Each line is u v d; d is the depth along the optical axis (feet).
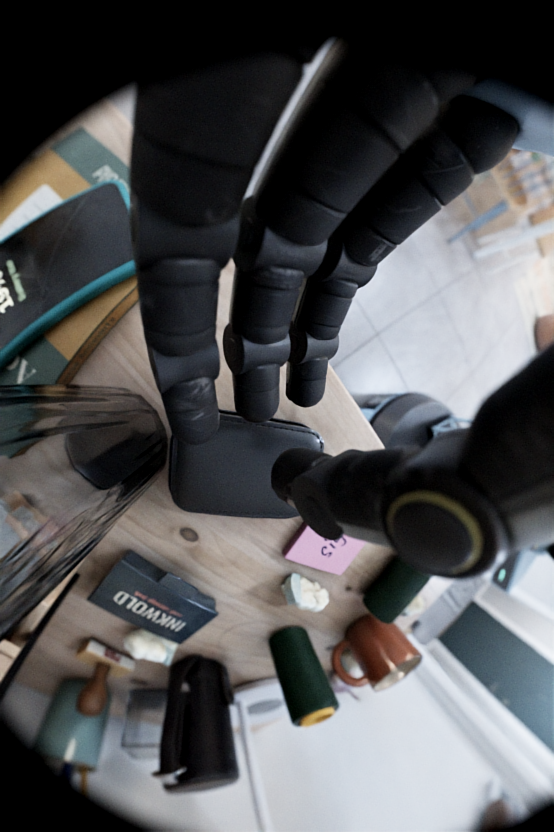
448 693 3.526
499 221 3.748
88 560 0.420
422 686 3.854
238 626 0.666
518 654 5.551
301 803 0.621
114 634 0.481
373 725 1.804
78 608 0.418
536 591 4.052
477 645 6.812
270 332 0.232
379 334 3.220
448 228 3.199
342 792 0.804
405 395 2.787
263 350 0.253
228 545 0.582
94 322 0.293
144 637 0.480
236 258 0.175
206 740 0.353
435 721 2.611
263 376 0.275
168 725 0.329
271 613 0.707
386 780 1.052
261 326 0.223
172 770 0.223
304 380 0.346
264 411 0.308
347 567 0.787
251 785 0.374
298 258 0.176
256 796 0.336
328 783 0.848
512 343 4.872
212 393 0.244
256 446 0.465
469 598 8.180
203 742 0.344
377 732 1.709
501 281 4.195
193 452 0.415
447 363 3.945
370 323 3.121
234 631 0.665
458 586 7.001
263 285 0.186
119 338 0.359
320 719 0.478
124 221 0.233
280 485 0.282
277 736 1.083
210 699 0.488
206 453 0.426
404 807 0.783
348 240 0.185
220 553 0.578
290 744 1.068
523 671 4.975
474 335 4.120
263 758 0.844
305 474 0.232
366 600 0.802
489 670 5.774
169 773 0.214
